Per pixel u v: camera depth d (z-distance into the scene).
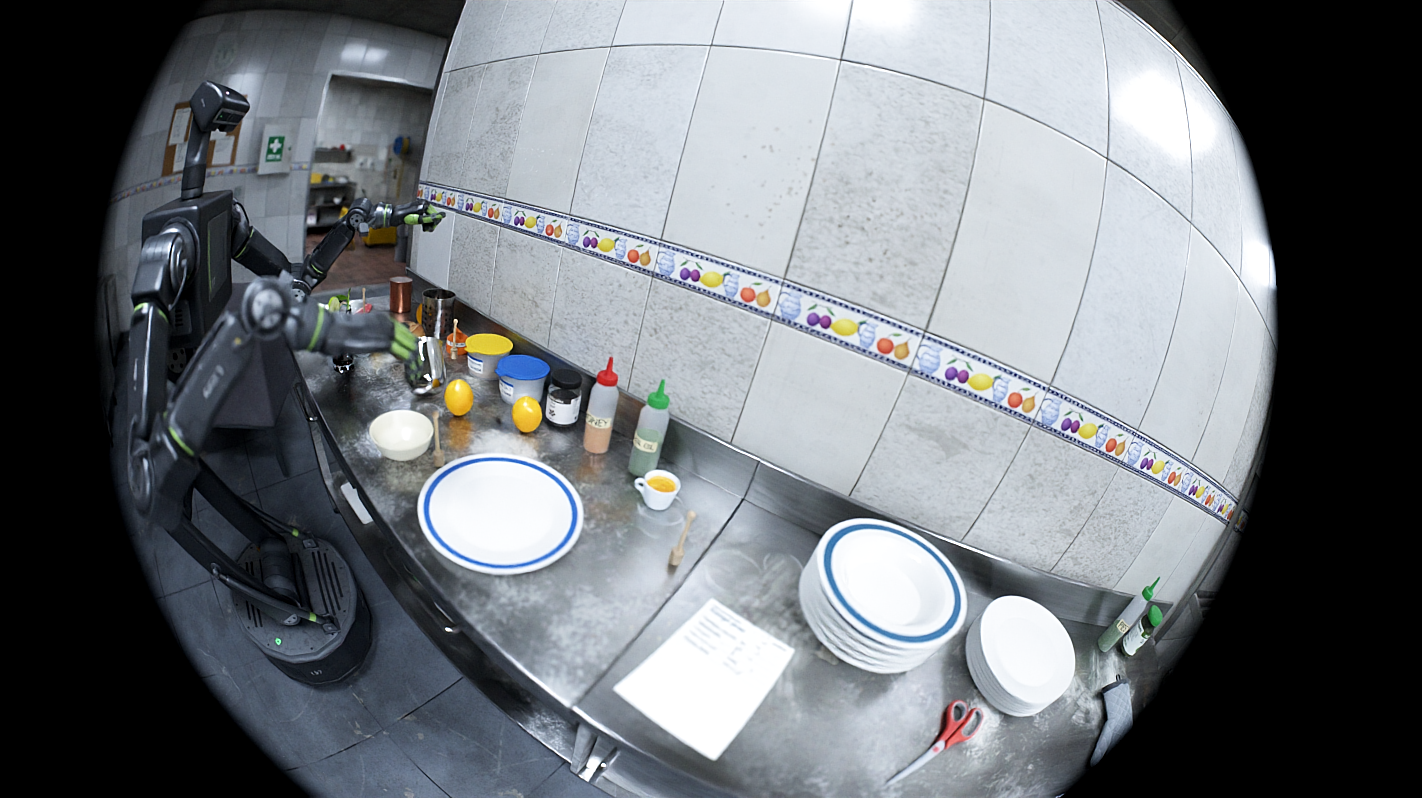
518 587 0.452
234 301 1.127
